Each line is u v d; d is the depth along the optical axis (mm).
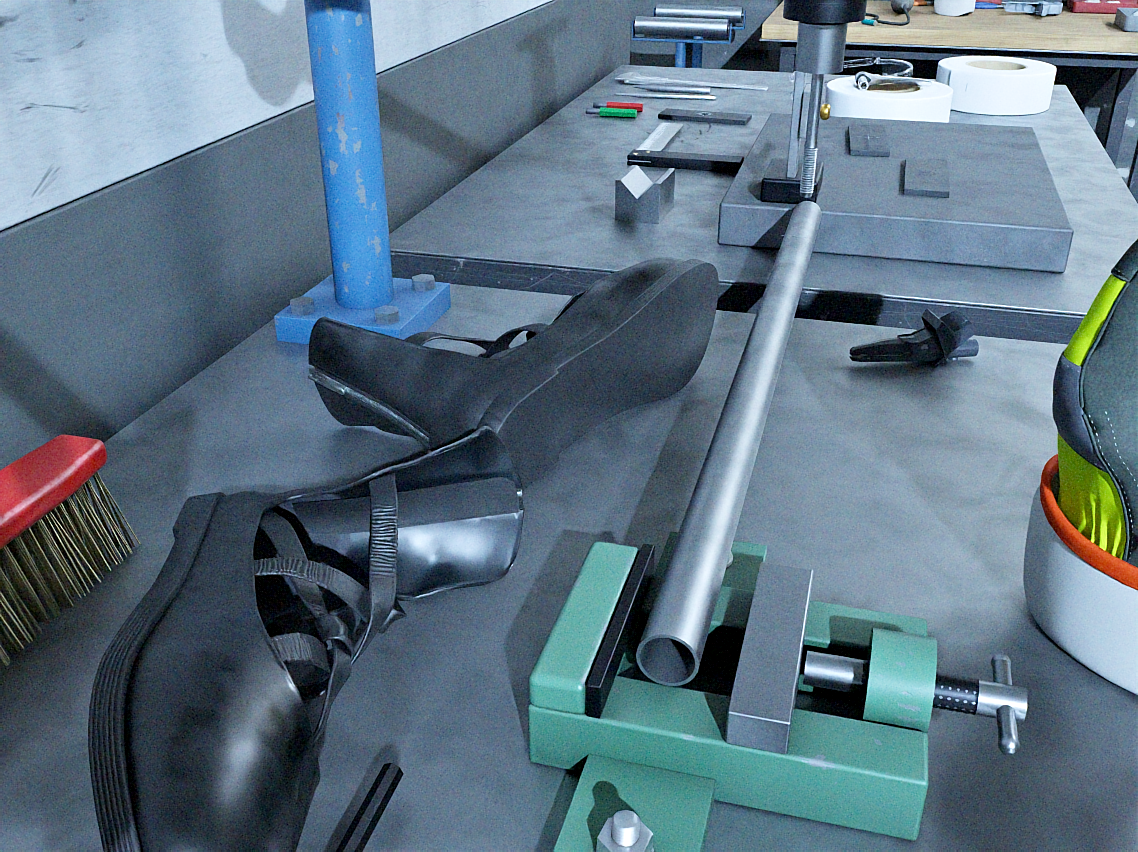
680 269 699
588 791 415
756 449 581
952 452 672
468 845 408
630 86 1703
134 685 357
